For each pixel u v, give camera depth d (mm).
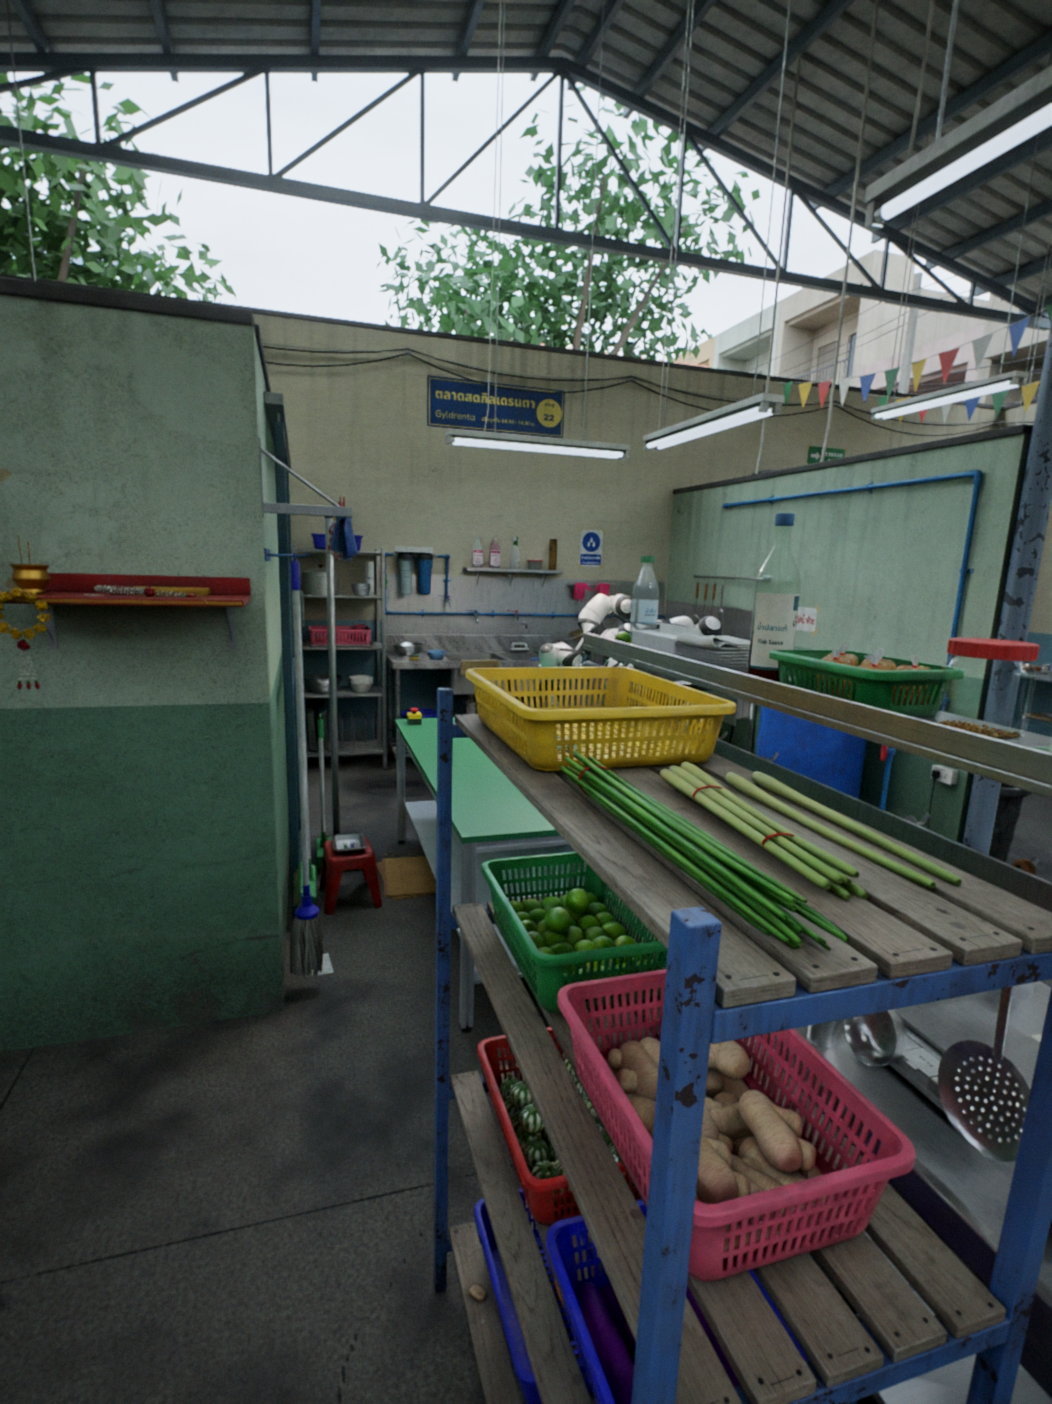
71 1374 1367
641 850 702
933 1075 1041
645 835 687
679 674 1367
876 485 3910
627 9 4798
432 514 5539
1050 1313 706
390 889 3402
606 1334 935
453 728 1289
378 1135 1961
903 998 522
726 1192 679
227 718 2232
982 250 6433
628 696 1317
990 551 3312
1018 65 4430
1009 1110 844
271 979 2451
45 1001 2245
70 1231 1654
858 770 3836
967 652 855
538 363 5542
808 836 756
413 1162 1876
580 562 5979
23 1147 1882
